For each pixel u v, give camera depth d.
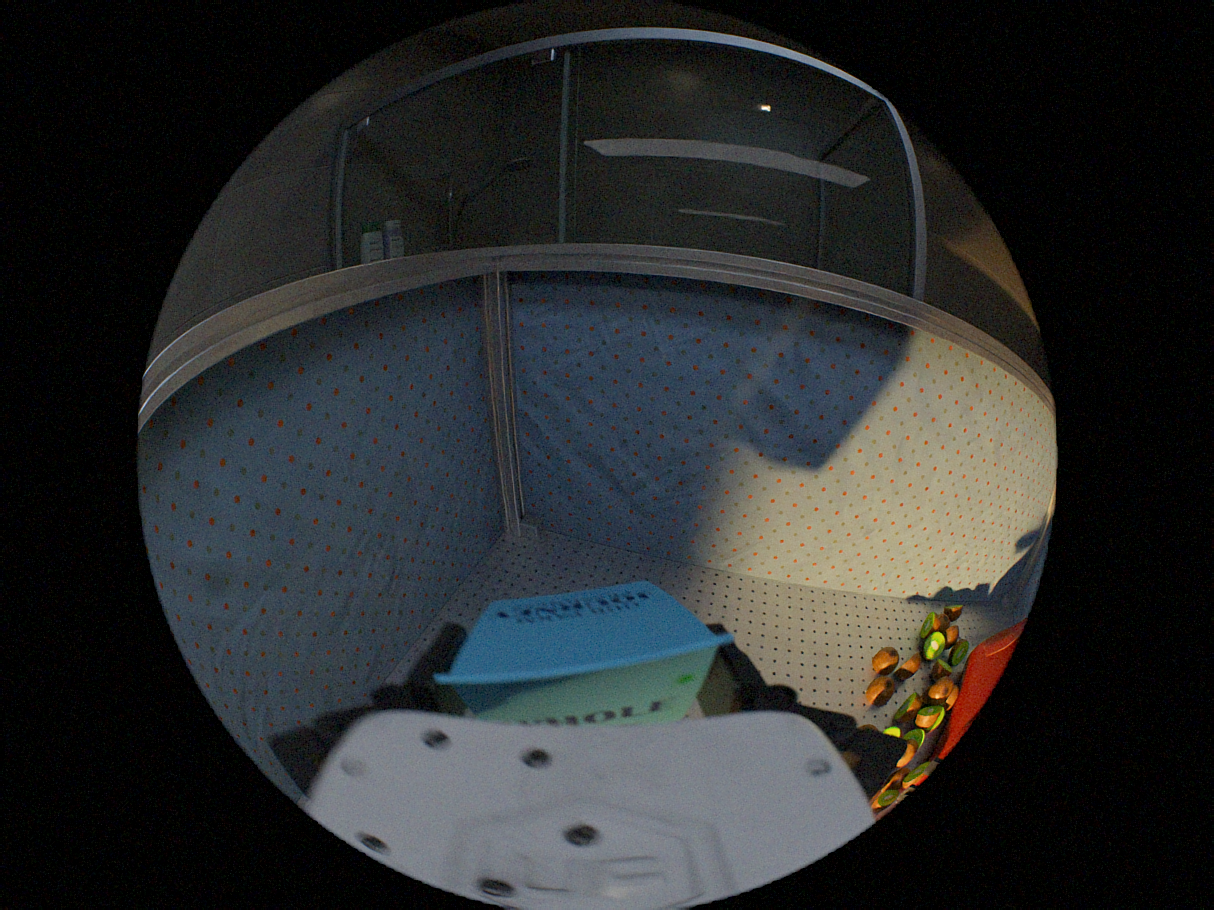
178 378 0.144
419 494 0.541
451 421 0.587
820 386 0.508
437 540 0.598
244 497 0.262
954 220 0.766
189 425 0.186
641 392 0.612
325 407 0.355
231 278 0.482
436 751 0.052
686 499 0.677
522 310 0.610
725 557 0.708
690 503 0.678
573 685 0.103
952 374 0.406
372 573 0.459
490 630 0.133
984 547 0.480
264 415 0.278
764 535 0.657
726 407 0.576
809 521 0.613
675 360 0.569
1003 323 0.841
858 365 0.471
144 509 0.110
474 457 0.668
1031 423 0.332
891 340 0.433
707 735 0.060
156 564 0.120
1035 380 0.271
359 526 0.430
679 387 0.587
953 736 0.203
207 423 0.209
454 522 0.639
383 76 0.533
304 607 0.342
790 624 0.601
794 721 0.059
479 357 0.623
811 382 0.511
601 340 0.593
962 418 0.424
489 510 0.747
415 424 0.508
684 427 0.615
